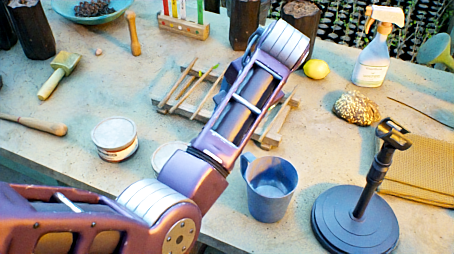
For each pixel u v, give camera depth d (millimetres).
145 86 1082
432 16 3056
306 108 1032
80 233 364
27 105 1021
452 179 852
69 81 1091
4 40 1162
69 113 1003
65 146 926
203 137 518
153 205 462
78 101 1035
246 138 530
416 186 838
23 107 1015
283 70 562
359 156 921
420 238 777
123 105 1028
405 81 1117
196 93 1065
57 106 1020
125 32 1265
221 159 514
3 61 1149
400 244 767
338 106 1002
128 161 899
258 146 937
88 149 921
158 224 445
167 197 470
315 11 1054
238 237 773
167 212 452
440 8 2938
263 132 911
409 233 784
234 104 547
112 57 1171
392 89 1091
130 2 1256
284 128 980
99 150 878
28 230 321
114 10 1328
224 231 781
